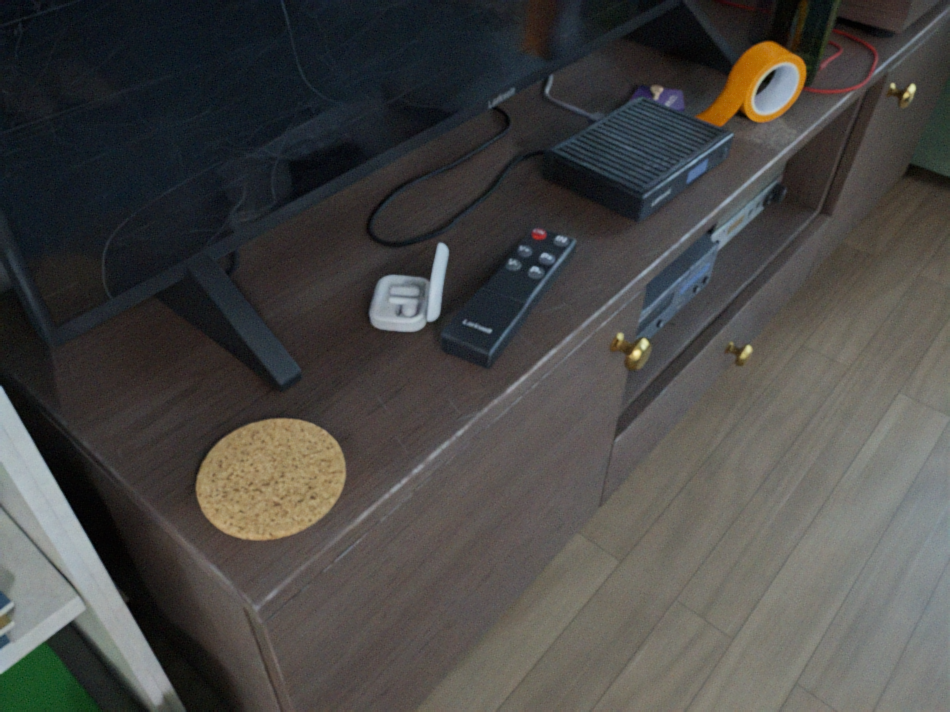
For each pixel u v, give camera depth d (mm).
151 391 612
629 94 969
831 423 1263
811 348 1385
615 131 835
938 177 1784
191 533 523
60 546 503
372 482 554
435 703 944
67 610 555
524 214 786
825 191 1206
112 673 852
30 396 618
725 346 1101
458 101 754
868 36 1101
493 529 738
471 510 675
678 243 757
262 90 577
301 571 506
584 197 809
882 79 1084
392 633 670
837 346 1389
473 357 632
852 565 1083
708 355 1051
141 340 652
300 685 583
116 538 715
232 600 516
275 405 604
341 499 544
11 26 432
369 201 799
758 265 1126
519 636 1004
